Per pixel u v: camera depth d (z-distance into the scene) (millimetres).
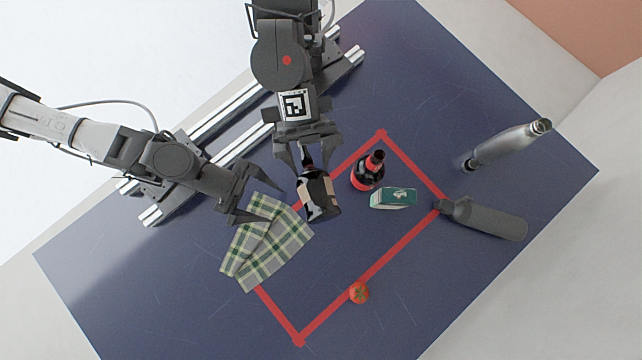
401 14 955
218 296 774
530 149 865
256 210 820
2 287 1515
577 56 1810
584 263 710
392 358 747
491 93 901
